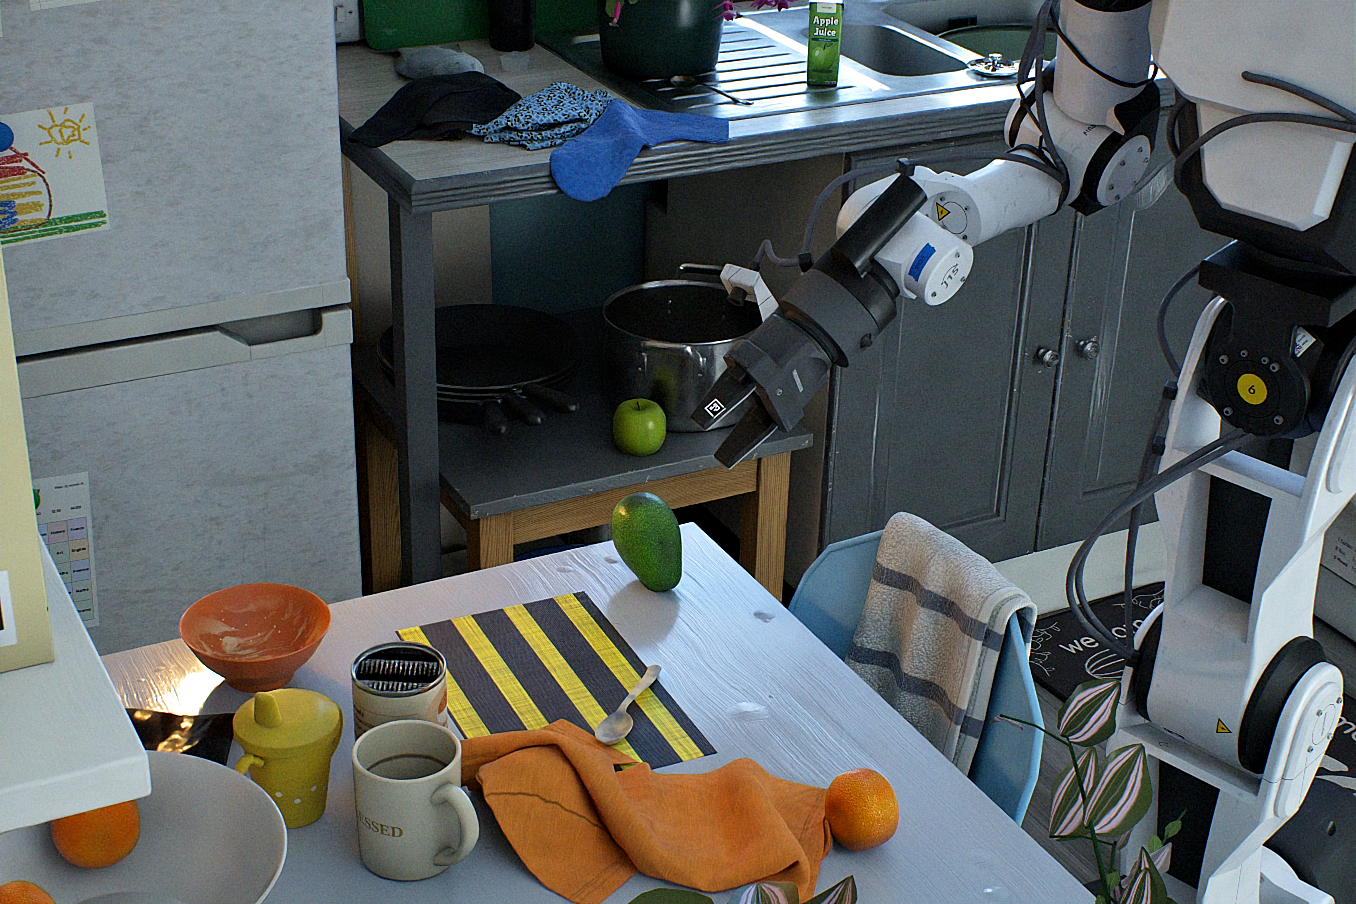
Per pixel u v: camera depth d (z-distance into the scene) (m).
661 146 2.602
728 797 1.612
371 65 2.893
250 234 2.356
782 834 1.544
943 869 1.570
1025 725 1.737
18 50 2.147
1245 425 1.853
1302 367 1.796
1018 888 1.551
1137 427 3.232
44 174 2.214
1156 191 3.045
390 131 2.611
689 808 1.614
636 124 2.626
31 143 2.193
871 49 3.179
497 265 3.275
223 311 2.380
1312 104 1.631
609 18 2.861
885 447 3.006
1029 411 3.106
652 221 3.338
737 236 3.084
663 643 1.850
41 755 0.699
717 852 1.566
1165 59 1.713
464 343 3.098
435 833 1.524
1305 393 1.797
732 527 3.286
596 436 2.888
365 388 3.013
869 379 2.931
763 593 1.934
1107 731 1.067
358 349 3.135
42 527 2.386
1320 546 1.938
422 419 2.706
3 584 0.728
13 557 0.726
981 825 1.620
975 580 1.796
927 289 1.839
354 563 2.611
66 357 2.313
